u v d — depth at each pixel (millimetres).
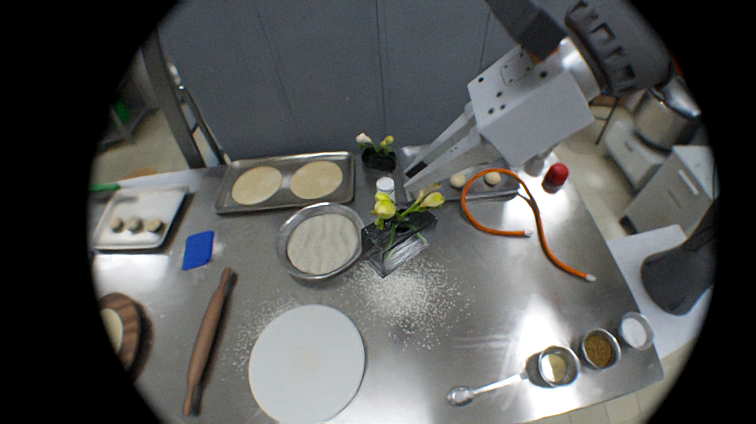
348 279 694
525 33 162
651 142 1691
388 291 673
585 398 522
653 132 1542
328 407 501
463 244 748
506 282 682
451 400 529
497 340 602
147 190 870
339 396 513
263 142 951
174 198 861
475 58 782
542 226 764
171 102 778
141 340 591
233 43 670
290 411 495
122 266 713
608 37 180
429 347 597
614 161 2117
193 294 669
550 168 855
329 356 557
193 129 905
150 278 693
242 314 641
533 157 947
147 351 577
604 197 1894
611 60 187
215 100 795
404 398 539
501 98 241
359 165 934
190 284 685
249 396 536
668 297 754
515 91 231
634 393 1162
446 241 754
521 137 248
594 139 2279
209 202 851
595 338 573
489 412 519
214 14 599
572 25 201
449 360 581
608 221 1771
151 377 541
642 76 186
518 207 819
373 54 749
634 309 627
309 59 739
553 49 169
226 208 826
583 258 716
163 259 729
